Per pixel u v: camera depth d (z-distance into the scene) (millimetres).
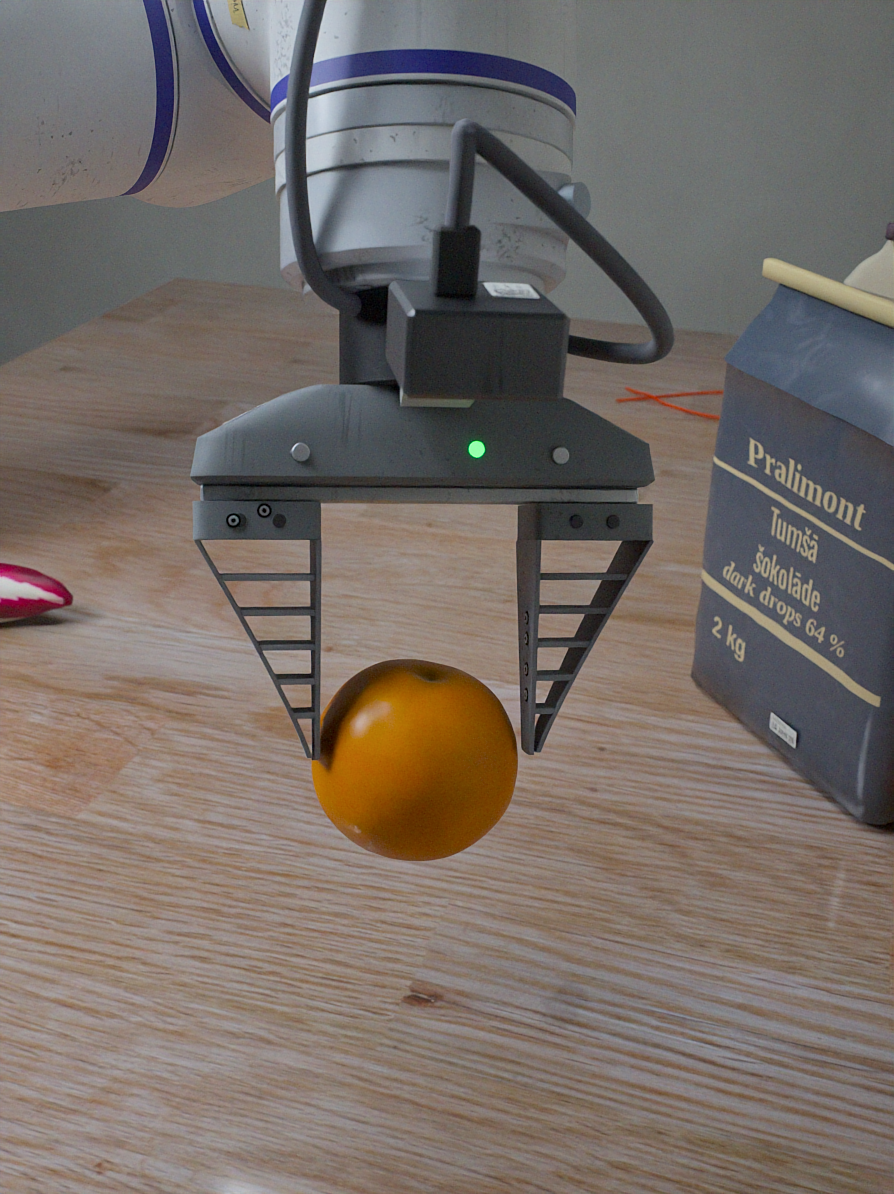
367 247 411
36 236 3113
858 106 2509
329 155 414
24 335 3239
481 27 406
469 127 344
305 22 398
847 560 809
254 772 899
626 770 907
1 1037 691
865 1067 682
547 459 445
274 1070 674
